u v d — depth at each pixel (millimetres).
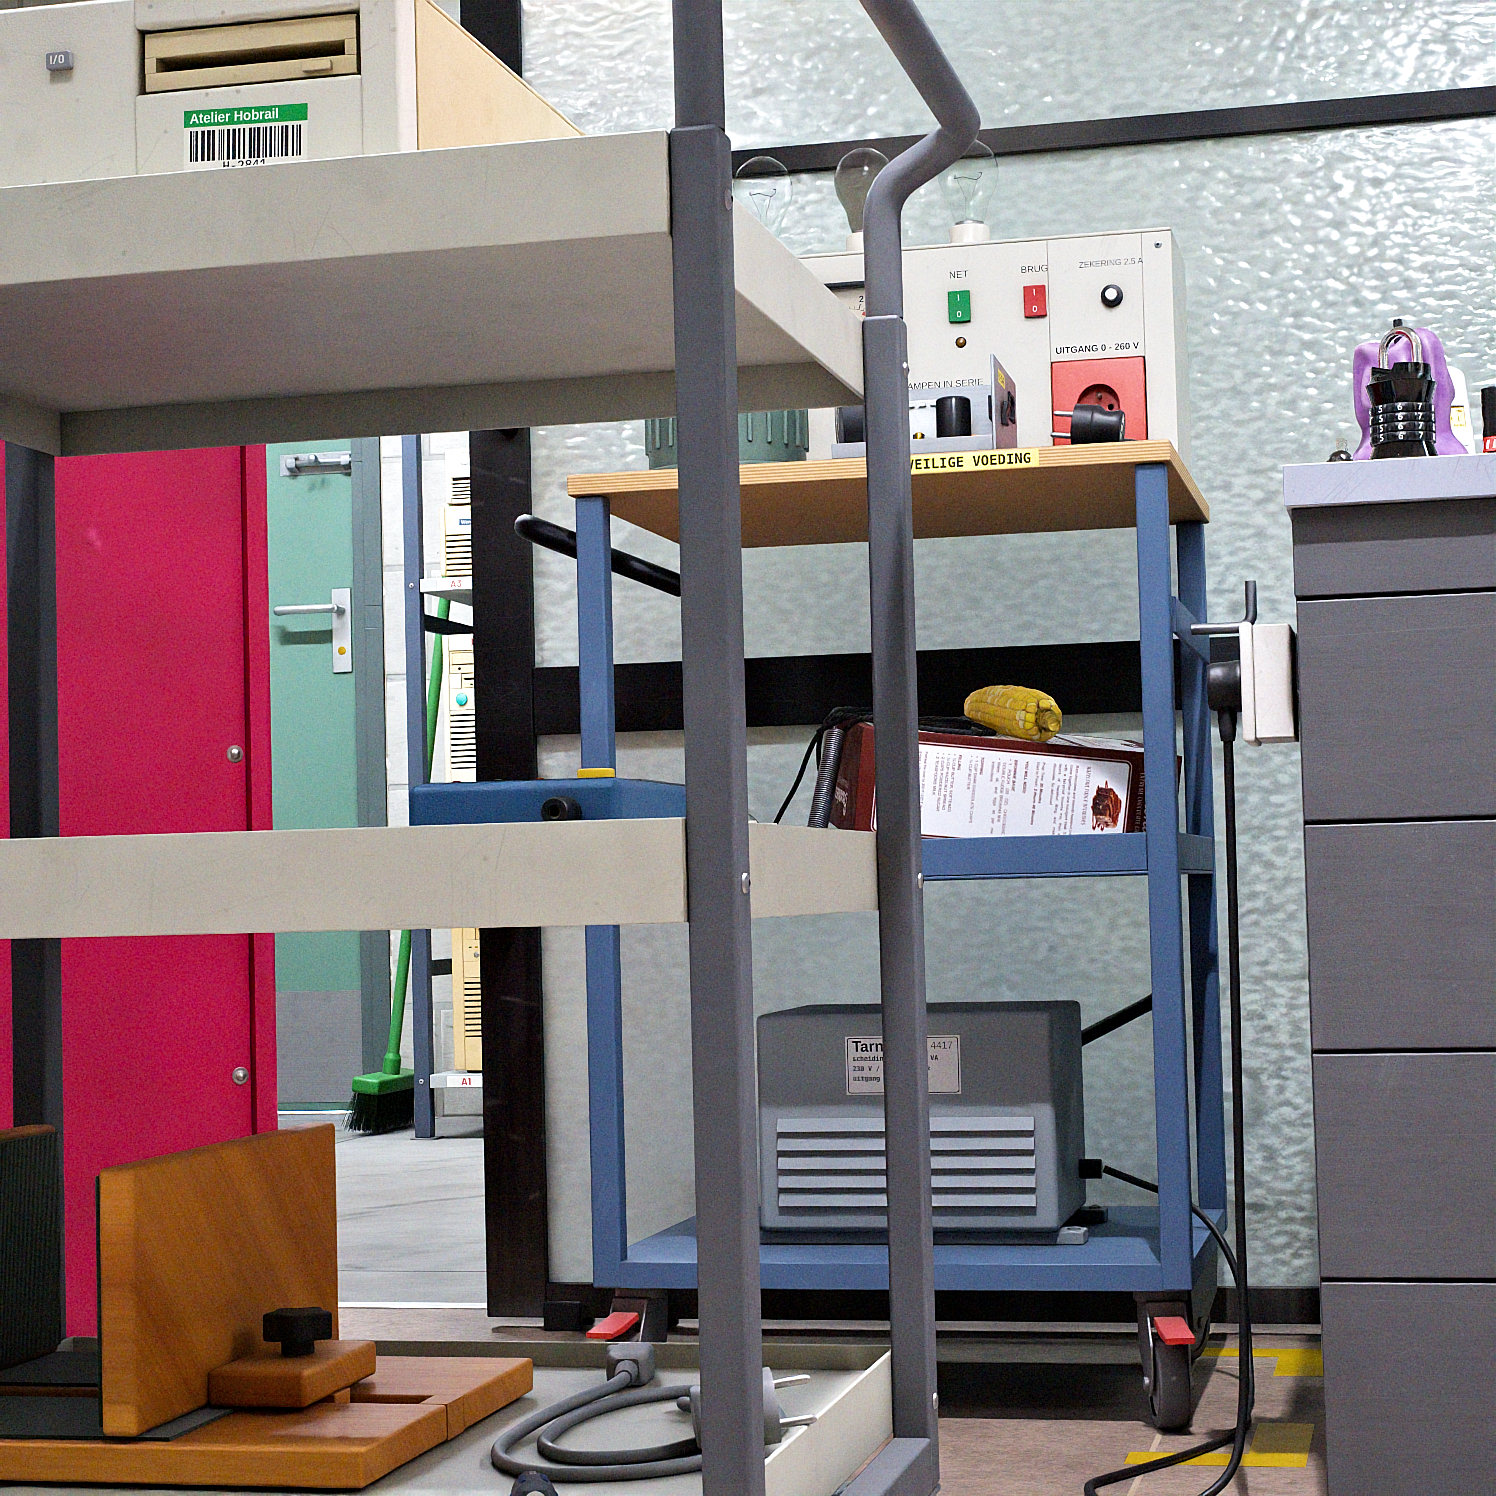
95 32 1322
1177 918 2318
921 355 2656
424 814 1291
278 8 1302
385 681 5918
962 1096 2462
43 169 1325
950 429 2427
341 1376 1460
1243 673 2016
